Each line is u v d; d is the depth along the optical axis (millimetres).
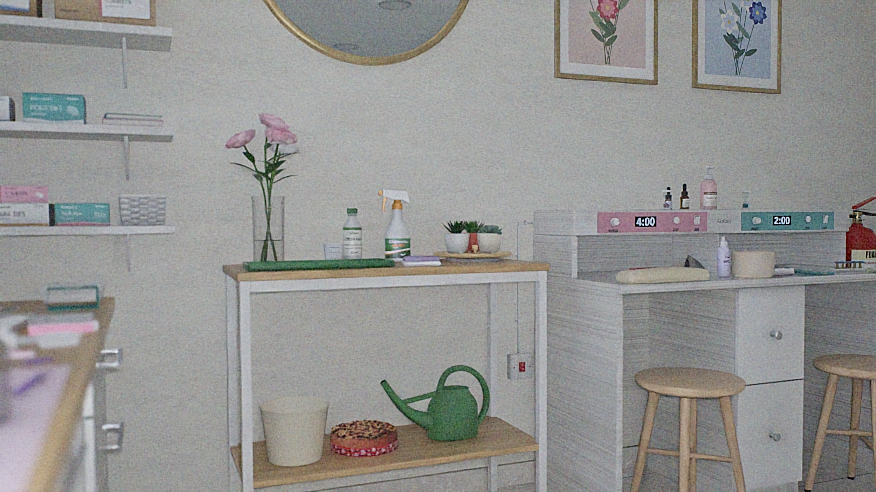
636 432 2797
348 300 2373
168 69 2154
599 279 2336
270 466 2036
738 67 2901
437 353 2491
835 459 2846
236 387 2218
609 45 2683
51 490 528
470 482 2543
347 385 2381
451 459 2118
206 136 2199
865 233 2985
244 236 2248
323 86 2321
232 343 2209
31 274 2043
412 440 2267
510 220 2574
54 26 1862
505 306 2578
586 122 2673
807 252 2950
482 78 2518
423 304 2467
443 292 2492
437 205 2474
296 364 2319
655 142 2785
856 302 2750
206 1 2186
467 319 2527
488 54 2523
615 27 2689
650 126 2774
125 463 2147
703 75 2841
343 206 2357
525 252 2600
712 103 2876
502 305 2574
